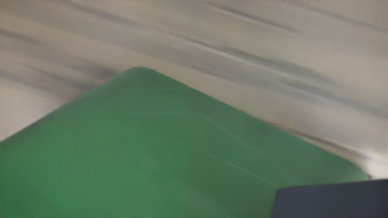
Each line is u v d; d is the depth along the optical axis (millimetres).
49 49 99
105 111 82
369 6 87
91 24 97
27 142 73
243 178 79
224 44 93
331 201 67
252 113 93
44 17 98
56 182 69
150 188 73
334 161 89
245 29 92
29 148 72
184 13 93
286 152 87
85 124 79
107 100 84
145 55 96
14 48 100
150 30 95
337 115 91
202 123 87
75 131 77
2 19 100
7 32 100
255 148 86
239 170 81
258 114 93
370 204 65
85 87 99
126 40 96
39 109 101
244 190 78
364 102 90
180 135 83
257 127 90
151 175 75
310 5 89
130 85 89
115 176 72
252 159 83
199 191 75
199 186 76
